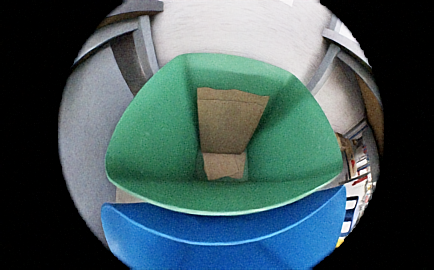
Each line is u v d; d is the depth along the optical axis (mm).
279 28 129
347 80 136
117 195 334
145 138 137
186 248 186
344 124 446
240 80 294
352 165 404
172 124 249
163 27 130
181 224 61
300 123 227
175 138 275
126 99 170
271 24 125
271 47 194
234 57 225
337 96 253
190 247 203
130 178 80
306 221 108
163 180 173
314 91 229
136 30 75
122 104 159
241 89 326
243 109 383
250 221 76
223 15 123
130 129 99
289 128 277
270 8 76
